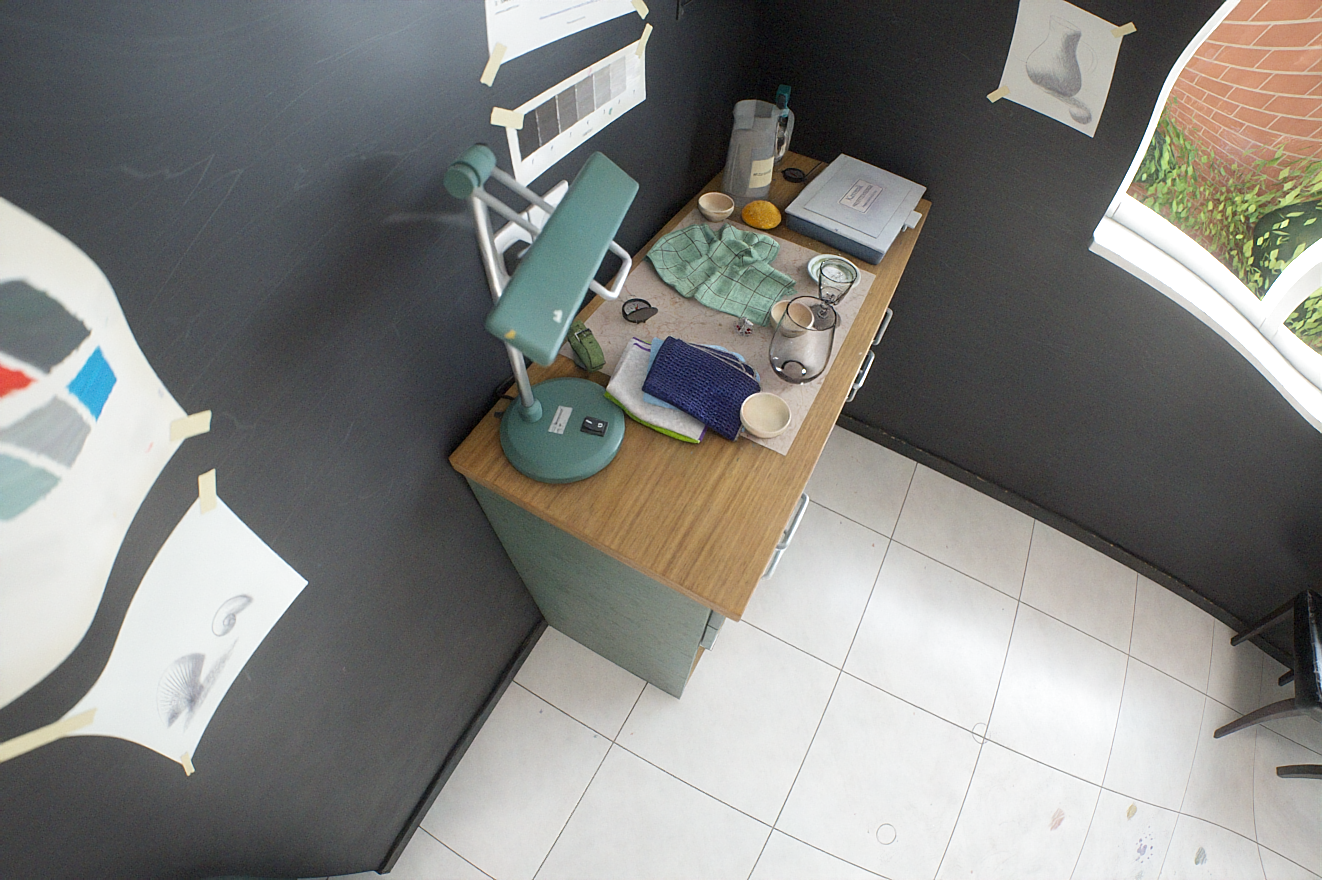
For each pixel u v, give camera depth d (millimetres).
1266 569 1247
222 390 389
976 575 1607
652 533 692
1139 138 769
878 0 852
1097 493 1509
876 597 1560
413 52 392
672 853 1196
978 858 1187
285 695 604
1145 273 960
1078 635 1512
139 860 352
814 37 980
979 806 1260
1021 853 1185
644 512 707
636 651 1155
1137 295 1030
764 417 783
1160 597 1581
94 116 178
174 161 225
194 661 437
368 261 482
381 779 938
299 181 368
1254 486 1122
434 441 711
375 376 562
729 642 1475
